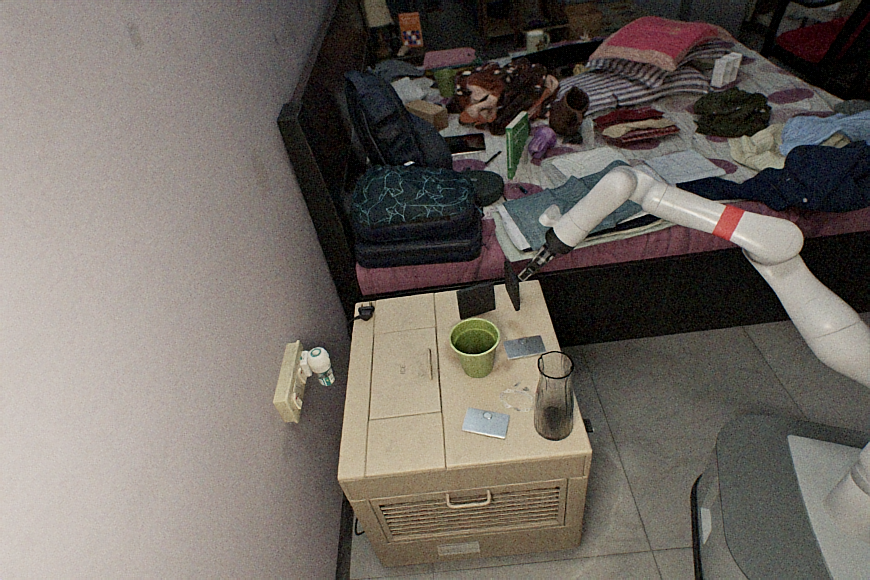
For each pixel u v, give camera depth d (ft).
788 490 3.910
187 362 2.598
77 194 1.974
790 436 4.179
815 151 5.120
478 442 3.597
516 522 4.177
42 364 1.716
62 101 1.971
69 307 1.860
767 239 3.228
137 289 2.271
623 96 7.337
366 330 4.564
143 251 2.350
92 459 1.878
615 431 5.526
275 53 4.745
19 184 1.729
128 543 2.011
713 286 5.824
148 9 2.661
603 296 5.858
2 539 1.567
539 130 6.796
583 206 3.795
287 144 4.486
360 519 3.957
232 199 3.389
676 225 5.420
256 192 3.826
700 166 6.083
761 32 13.018
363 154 7.311
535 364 4.033
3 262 1.632
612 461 5.283
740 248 5.513
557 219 3.989
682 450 5.267
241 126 3.707
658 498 4.943
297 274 4.522
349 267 5.424
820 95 7.004
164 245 2.528
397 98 5.770
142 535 2.093
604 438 5.483
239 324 3.247
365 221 5.120
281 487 3.580
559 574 4.571
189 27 3.086
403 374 4.138
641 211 5.304
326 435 4.775
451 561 4.777
